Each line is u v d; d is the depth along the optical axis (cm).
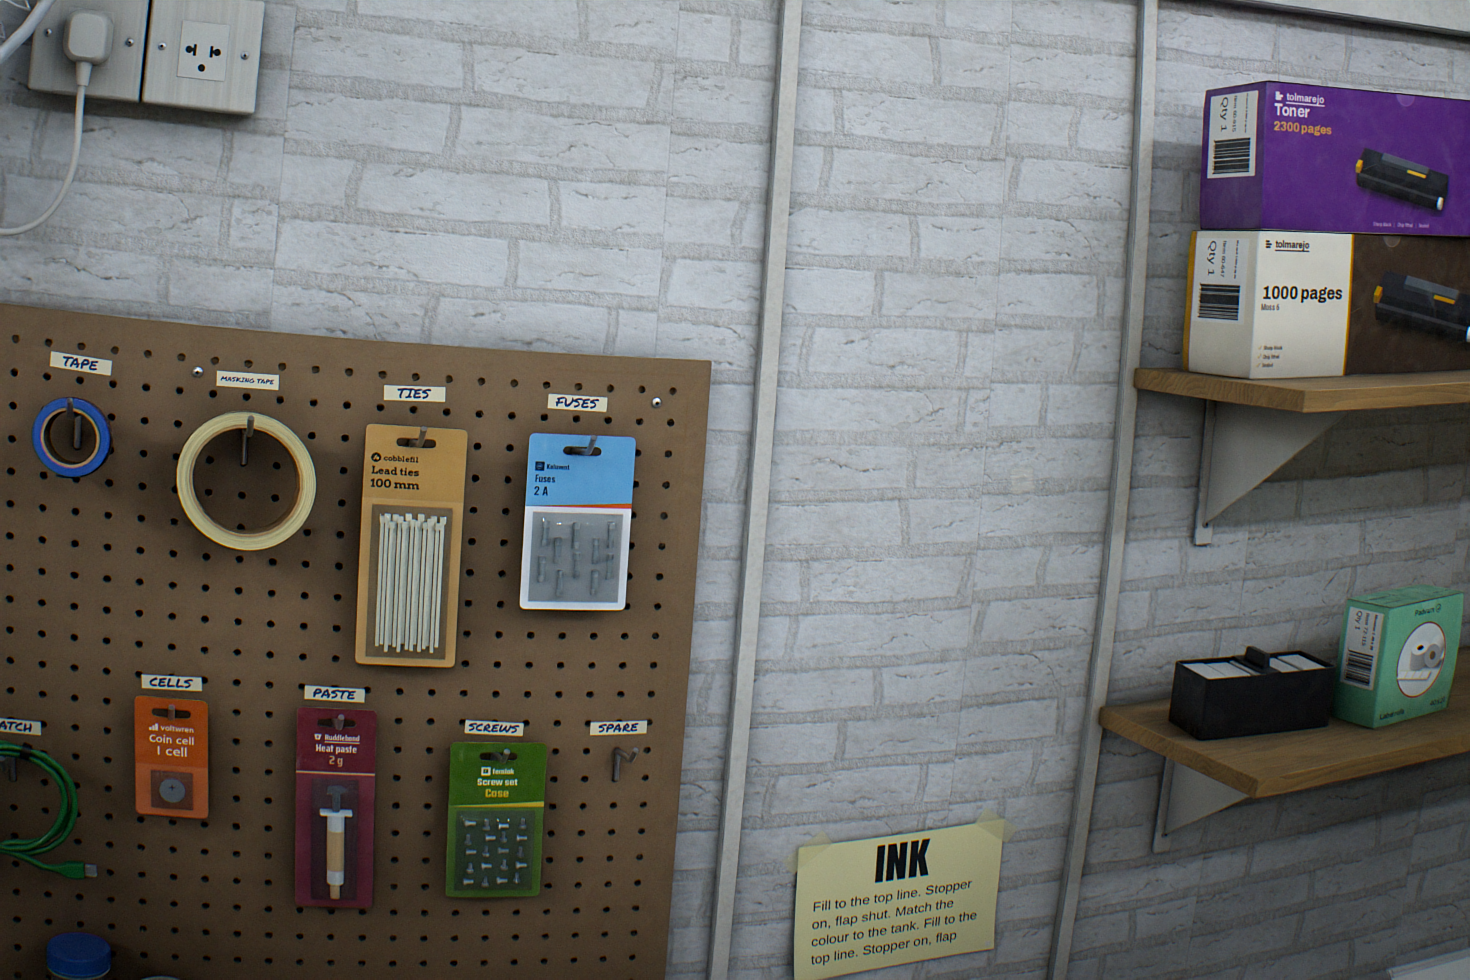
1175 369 131.4
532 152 120.1
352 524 110.1
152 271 110.2
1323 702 118.0
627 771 113.6
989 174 131.8
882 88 129.7
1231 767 108.8
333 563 109.2
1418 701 118.4
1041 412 130.7
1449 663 120.4
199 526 100.6
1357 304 124.6
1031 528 129.1
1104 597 129.6
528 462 112.3
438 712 109.9
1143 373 131.2
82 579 103.3
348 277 114.6
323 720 107.2
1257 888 132.3
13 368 104.4
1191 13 140.2
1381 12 145.0
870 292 127.2
